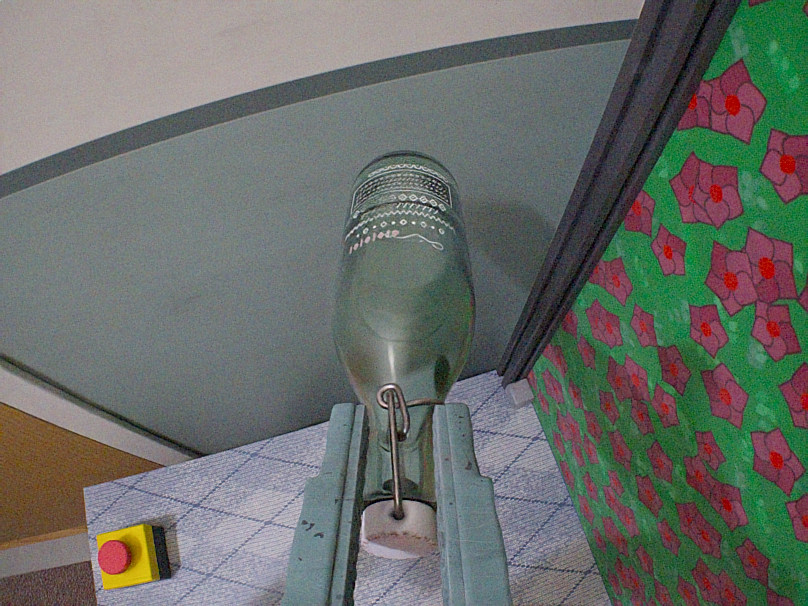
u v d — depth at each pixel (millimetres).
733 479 277
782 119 182
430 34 282
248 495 608
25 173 268
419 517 150
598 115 393
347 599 102
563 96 362
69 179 286
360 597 551
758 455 250
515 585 552
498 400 657
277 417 828
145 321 455
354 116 323
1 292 349
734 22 188
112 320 435
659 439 358
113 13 210
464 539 113
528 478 609
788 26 162
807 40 156
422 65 302
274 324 540
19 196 281
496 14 281
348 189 386
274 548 578
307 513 121
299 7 243
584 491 542
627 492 433
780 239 203
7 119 233
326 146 339
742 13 181
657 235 299
